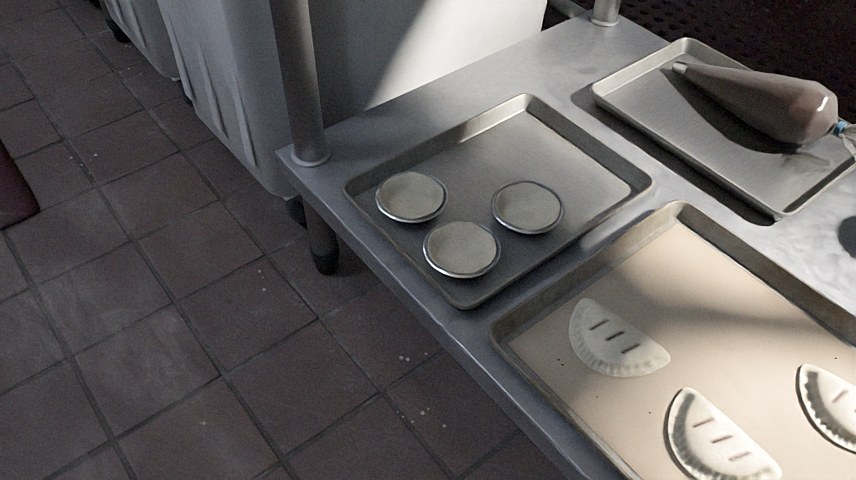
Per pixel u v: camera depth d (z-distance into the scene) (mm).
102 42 1449
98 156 1209
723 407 647
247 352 950
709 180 866
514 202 817
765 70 1439
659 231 798
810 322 717
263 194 1161
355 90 958
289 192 1009
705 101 974
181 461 843
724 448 597
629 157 891
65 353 941
